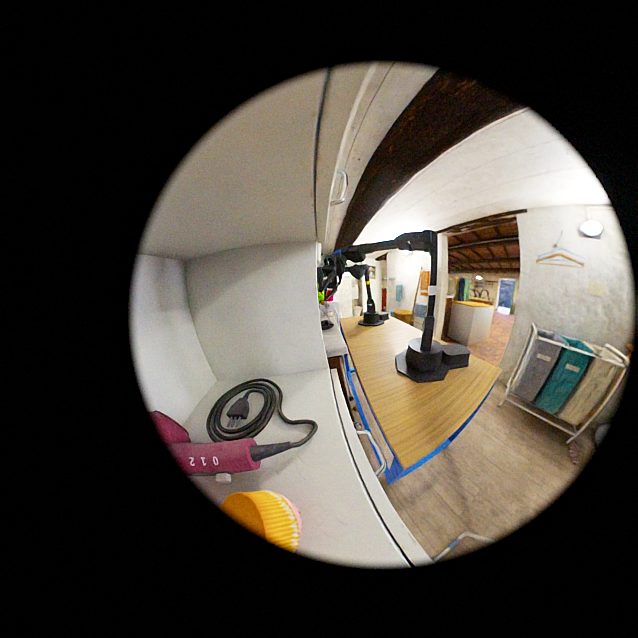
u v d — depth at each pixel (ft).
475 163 0.942
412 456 0.390
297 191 0.193
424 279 5.995
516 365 2.442
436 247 0.937
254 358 0.525
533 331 1.879
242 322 0.460
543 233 1.216
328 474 0.179
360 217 3.187
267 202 0.185
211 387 0.265
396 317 7.114
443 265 5.140
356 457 0.286
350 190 2.328
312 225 0.410
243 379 0.473
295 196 0.210
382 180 1.632
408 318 6.735
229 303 0.393
